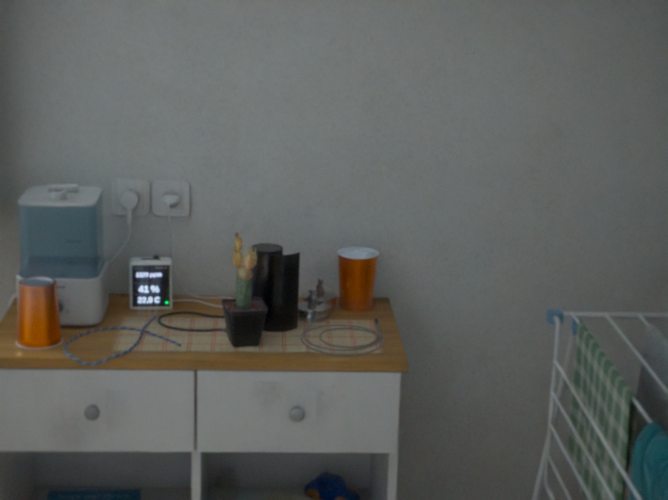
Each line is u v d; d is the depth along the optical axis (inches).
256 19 105.49
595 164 110.30
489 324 113.82
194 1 104.84
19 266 110.20
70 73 105.93
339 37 106.23
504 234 111.61
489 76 107.75
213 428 98.30
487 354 114.59
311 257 111.30
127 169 108.36
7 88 106.01
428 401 115.55
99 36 105.23
